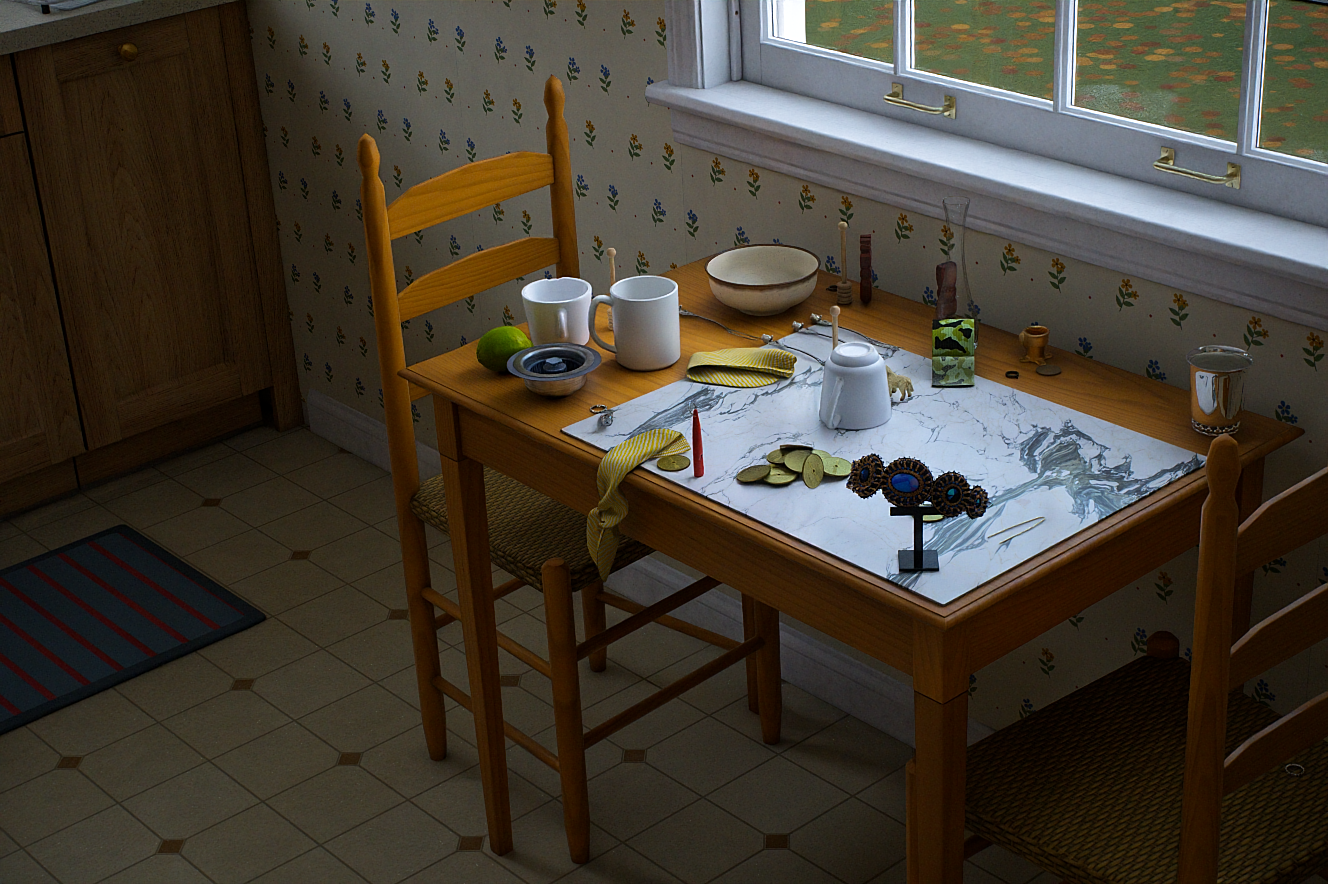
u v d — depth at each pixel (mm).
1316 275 2363
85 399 4015
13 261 3838
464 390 2648
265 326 4239
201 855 3063
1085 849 2228
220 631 3616
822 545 2234
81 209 3897
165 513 4041
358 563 3822
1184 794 2056
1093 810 2288
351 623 3632
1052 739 2411
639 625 2944
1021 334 2658
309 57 3897
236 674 3503
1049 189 2633
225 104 4028
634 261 3361
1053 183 2652
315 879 2998
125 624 3655
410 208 2920
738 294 2771
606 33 3230
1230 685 2021
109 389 4042
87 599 3741
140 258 4006
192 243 4070
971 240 2799
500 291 3674
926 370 2620
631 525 2507
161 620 3660
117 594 3751
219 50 3987
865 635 2246
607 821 3082
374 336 4047
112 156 3907
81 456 4119
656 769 3193
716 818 3075
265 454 4250
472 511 2785
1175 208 2548
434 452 4010
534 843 3045
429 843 3058
